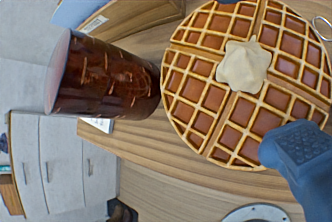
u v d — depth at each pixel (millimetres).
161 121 180
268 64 100
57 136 900
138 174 1303
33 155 740
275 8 92
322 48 68
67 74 90
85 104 115
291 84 94
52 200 826
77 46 94
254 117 107
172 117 151
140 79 150
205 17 141
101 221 1420
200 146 137
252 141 112
